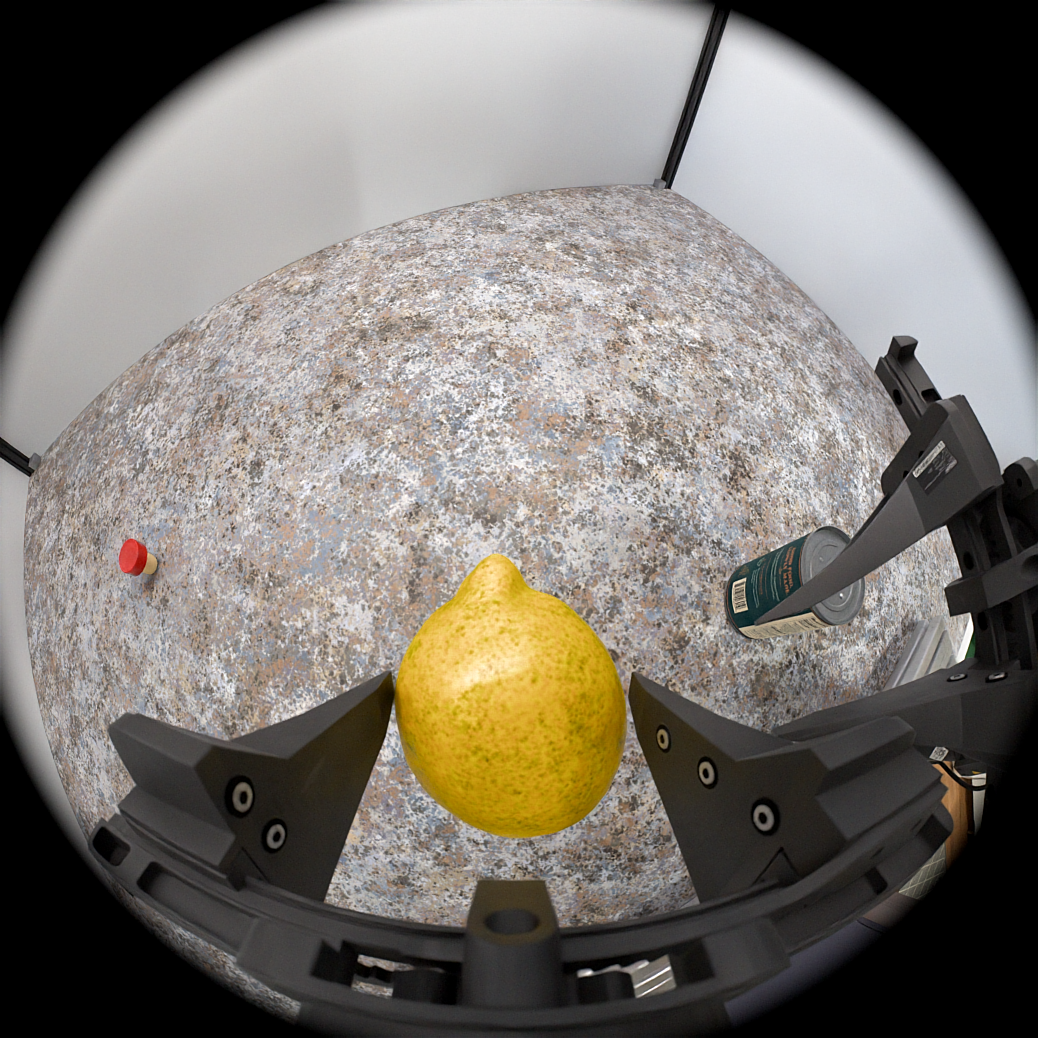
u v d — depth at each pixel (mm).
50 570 231
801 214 391
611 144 450
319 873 57
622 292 409
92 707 195
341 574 275
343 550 282
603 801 232
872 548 75
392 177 371
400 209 427
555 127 389
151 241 230
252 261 362
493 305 382
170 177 182
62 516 255
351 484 300
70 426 298
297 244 385
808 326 445
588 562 293
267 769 52
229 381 330
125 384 325
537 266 414
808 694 265
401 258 408
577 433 331
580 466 321
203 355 343
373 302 376
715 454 338
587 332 377
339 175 328
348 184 347
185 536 271
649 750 95
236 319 364
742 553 306
